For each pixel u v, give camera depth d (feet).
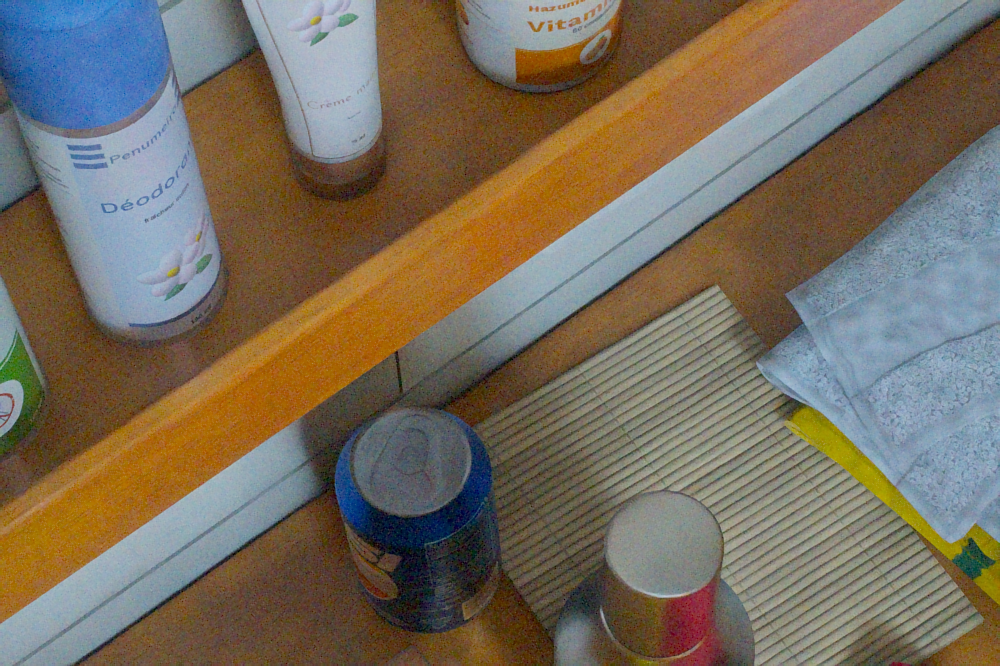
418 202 2.462
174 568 3.410
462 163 2.483
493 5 2.391
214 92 2.531
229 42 2.527
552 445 3.543
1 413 2.268
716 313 3.639
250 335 2.395
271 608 3.448
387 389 3.434
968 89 3.833
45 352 2.391
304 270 2.428
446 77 2.533
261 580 3.468
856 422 3.434
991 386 3.350
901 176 3.760
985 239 3.461
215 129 2.509
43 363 2.385
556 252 3.466
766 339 3.632
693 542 2.672
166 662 3.413
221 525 3.407
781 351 3.484
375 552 3.157
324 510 3.517
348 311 2.303
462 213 2.333
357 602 3.449
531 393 3.583
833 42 2.584
